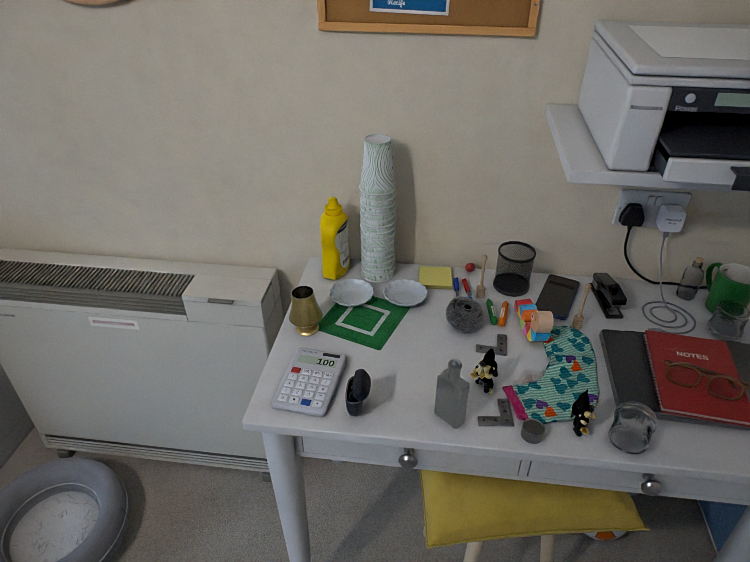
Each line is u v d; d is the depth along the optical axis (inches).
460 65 43.14
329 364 41.53
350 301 48.49
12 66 47.82
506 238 51.51
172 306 53.16
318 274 52.21
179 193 53.15
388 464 41.19
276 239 54.84
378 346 44.16
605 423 38.00
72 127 50.50
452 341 44.70
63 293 54.03
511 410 38.91
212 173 51.44
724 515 58.35
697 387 39.05
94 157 52.03
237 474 68.30
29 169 53.72
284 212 52.91
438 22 41.23
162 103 48.06
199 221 54.74
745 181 29.71
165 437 65.34
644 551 60.57
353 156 48.68
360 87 45.10
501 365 42.50
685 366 38.59
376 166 44.74
